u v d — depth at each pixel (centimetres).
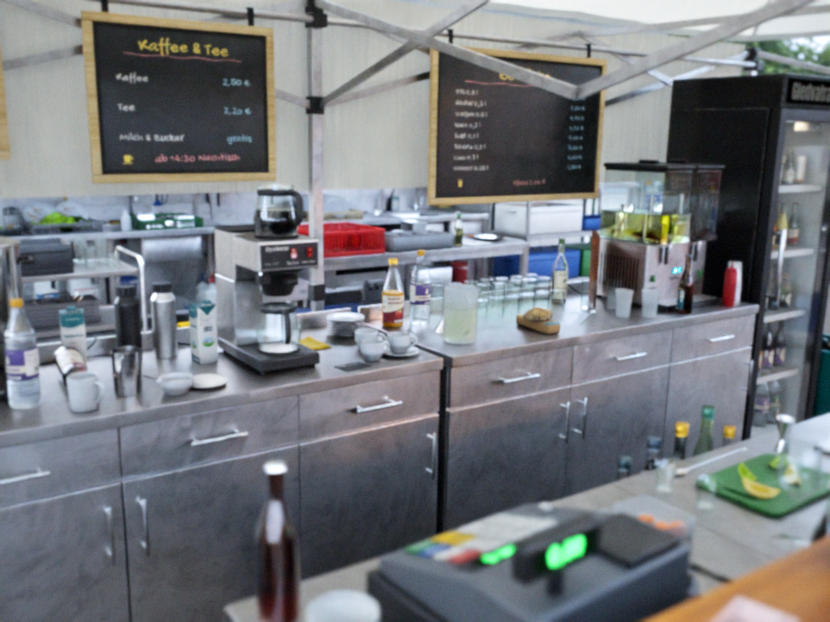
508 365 299.5
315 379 253.5
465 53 242.1
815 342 422.3
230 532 247.6
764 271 383.3
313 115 324.0
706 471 187.7
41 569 217.6
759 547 152.8
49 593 220.0
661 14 417.6
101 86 273.3
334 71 333.0
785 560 102.4
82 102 281.8
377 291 839.1
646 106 439.5
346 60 335.1
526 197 387.8
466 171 365.8
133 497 228.2
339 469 265.9
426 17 351.7
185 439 233.6
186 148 293.3
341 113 338.5
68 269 450.4
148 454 228.2
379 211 811.7
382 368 266.7
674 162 382.2
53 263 445.8
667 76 445.0
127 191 296.4
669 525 159.6
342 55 333.6
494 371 296.2
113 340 278.7
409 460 281.7
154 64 281.5
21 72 269.6
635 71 193.2
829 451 198.8
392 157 355.5
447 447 291.7
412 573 115.0
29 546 214.7
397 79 350.7
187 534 239.7
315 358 264.7
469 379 290.1
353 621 118.0
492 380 296.5
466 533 126.8
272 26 314.5
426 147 366.4
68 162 283.4
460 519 300.8
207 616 248.7
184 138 292.2
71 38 275.7
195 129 293.8
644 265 365.5
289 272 254.5
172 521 236.2
